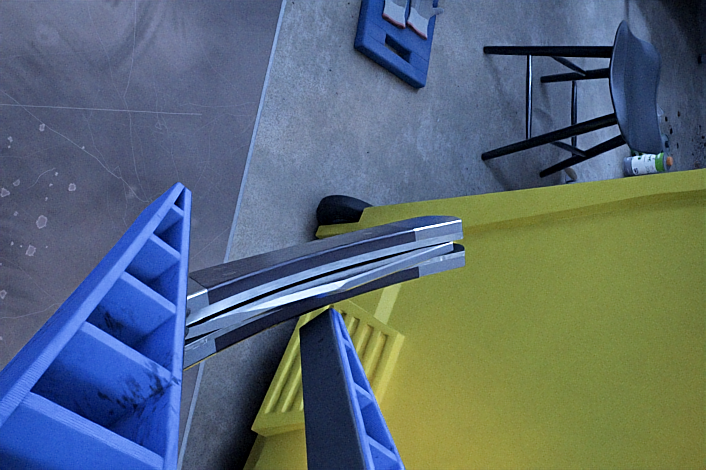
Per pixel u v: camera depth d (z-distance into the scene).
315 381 0.159
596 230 1.000
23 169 0.301
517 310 1.014
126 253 0.108
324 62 1.640
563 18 2.605
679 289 0.857
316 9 1.629
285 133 1.538
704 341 0.798
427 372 1.064
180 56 0.363
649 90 2.048
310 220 1.582
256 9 0.403
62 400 0.095
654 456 0.761
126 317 0.108
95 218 0.325
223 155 0.381
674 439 0.757
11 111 0.299
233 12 0.391
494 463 0.892
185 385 0.356
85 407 0.097
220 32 0.383
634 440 0.786
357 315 1.211
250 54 0.398
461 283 1.128
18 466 0.079
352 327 1.211
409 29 1.830
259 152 1.480
